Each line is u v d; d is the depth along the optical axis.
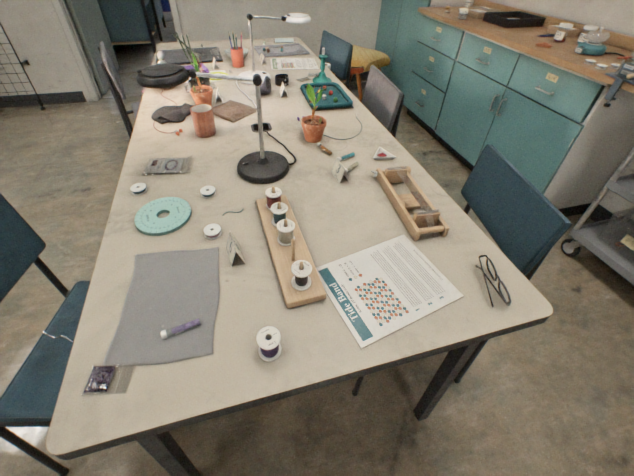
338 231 0.869
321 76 1.682
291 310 0.687
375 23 3.585
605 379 1.364
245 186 1.005
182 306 0.683
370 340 0.640
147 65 4.179
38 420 0.780
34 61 2.974
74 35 2.969
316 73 1.789
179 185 1.000
